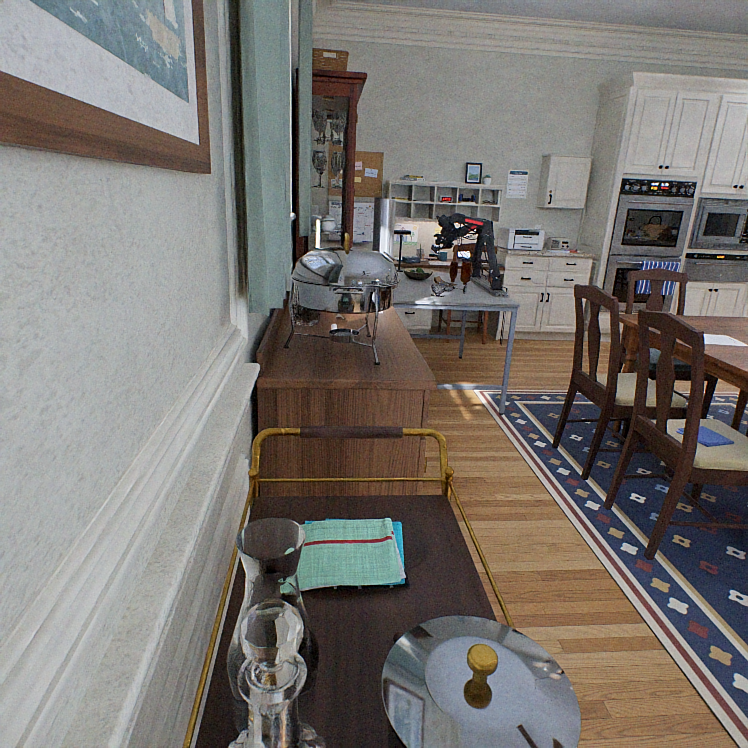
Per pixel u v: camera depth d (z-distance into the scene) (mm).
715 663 1716
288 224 1315
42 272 392
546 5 4598
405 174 5514
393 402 1530
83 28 422
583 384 2920
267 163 1055
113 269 524
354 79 3111
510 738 442
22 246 366
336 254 1572
